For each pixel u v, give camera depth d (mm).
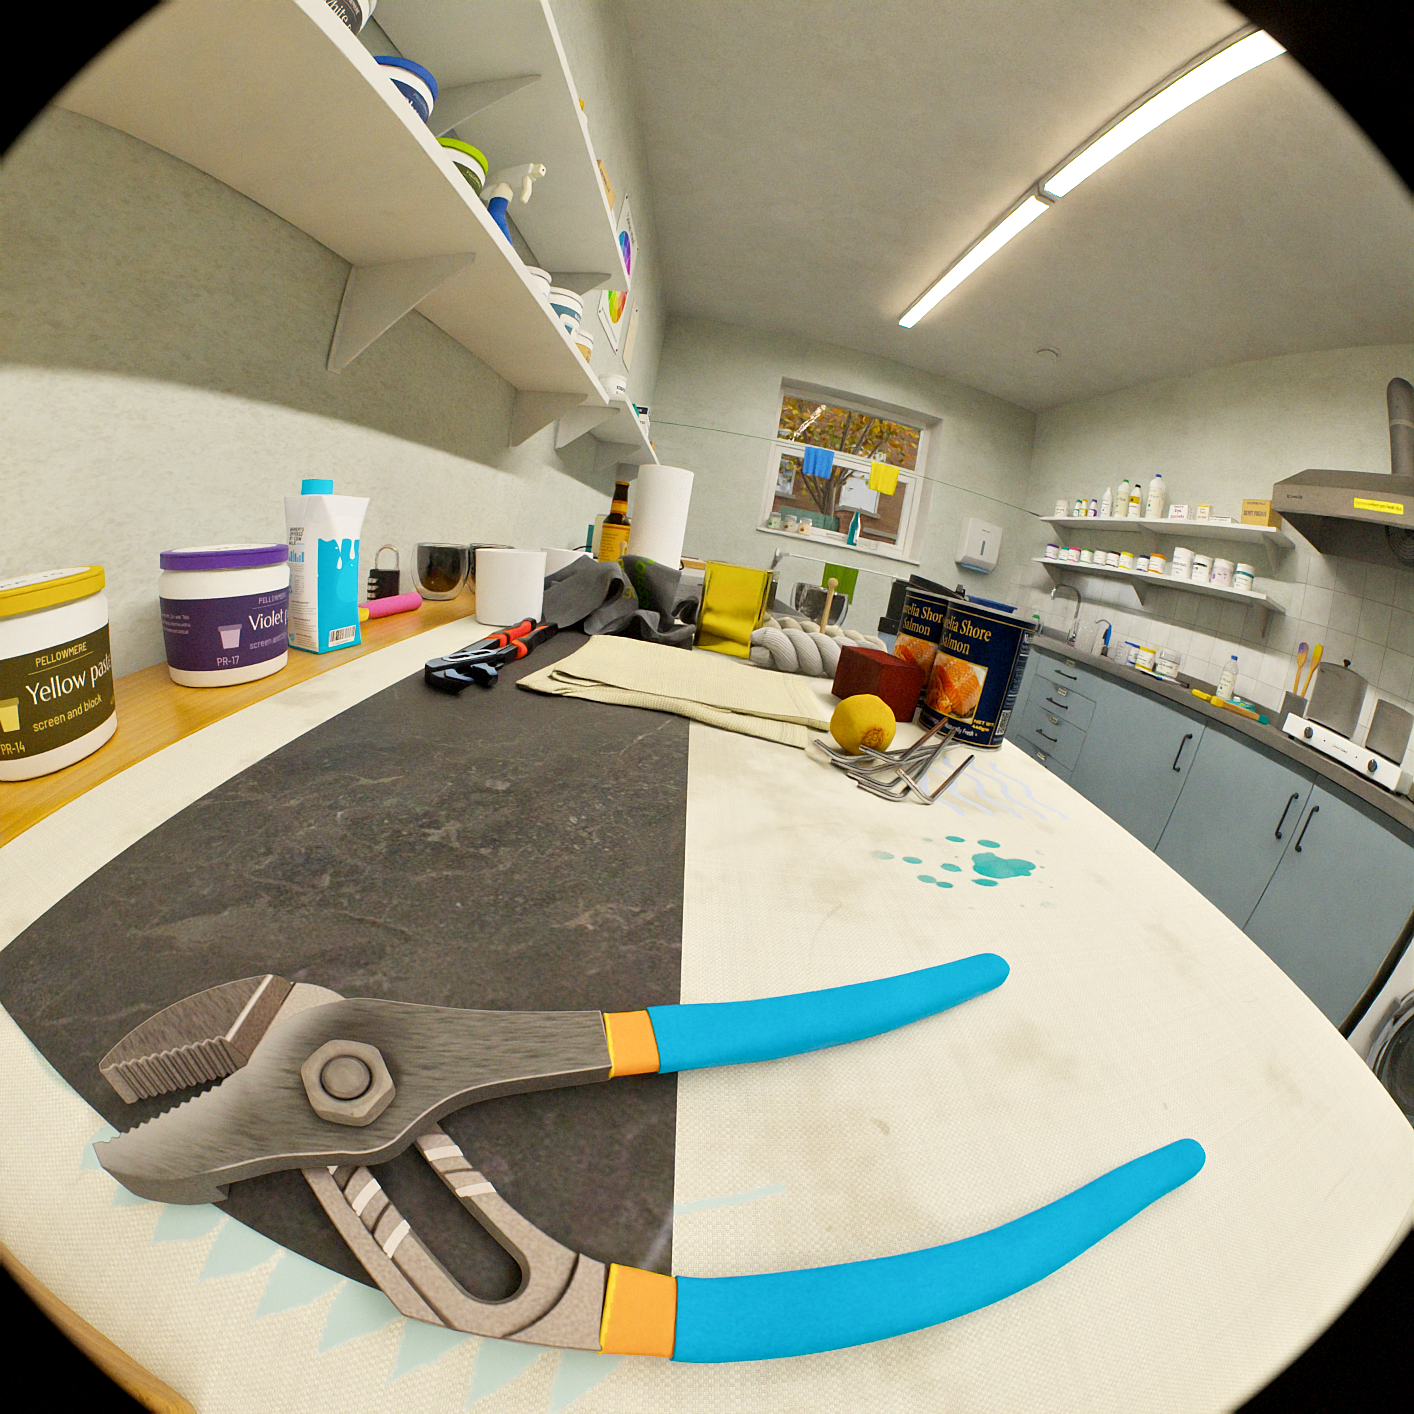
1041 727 2215
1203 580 1563
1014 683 391
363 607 500
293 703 274
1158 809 1408
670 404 3110
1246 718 1117
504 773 242
